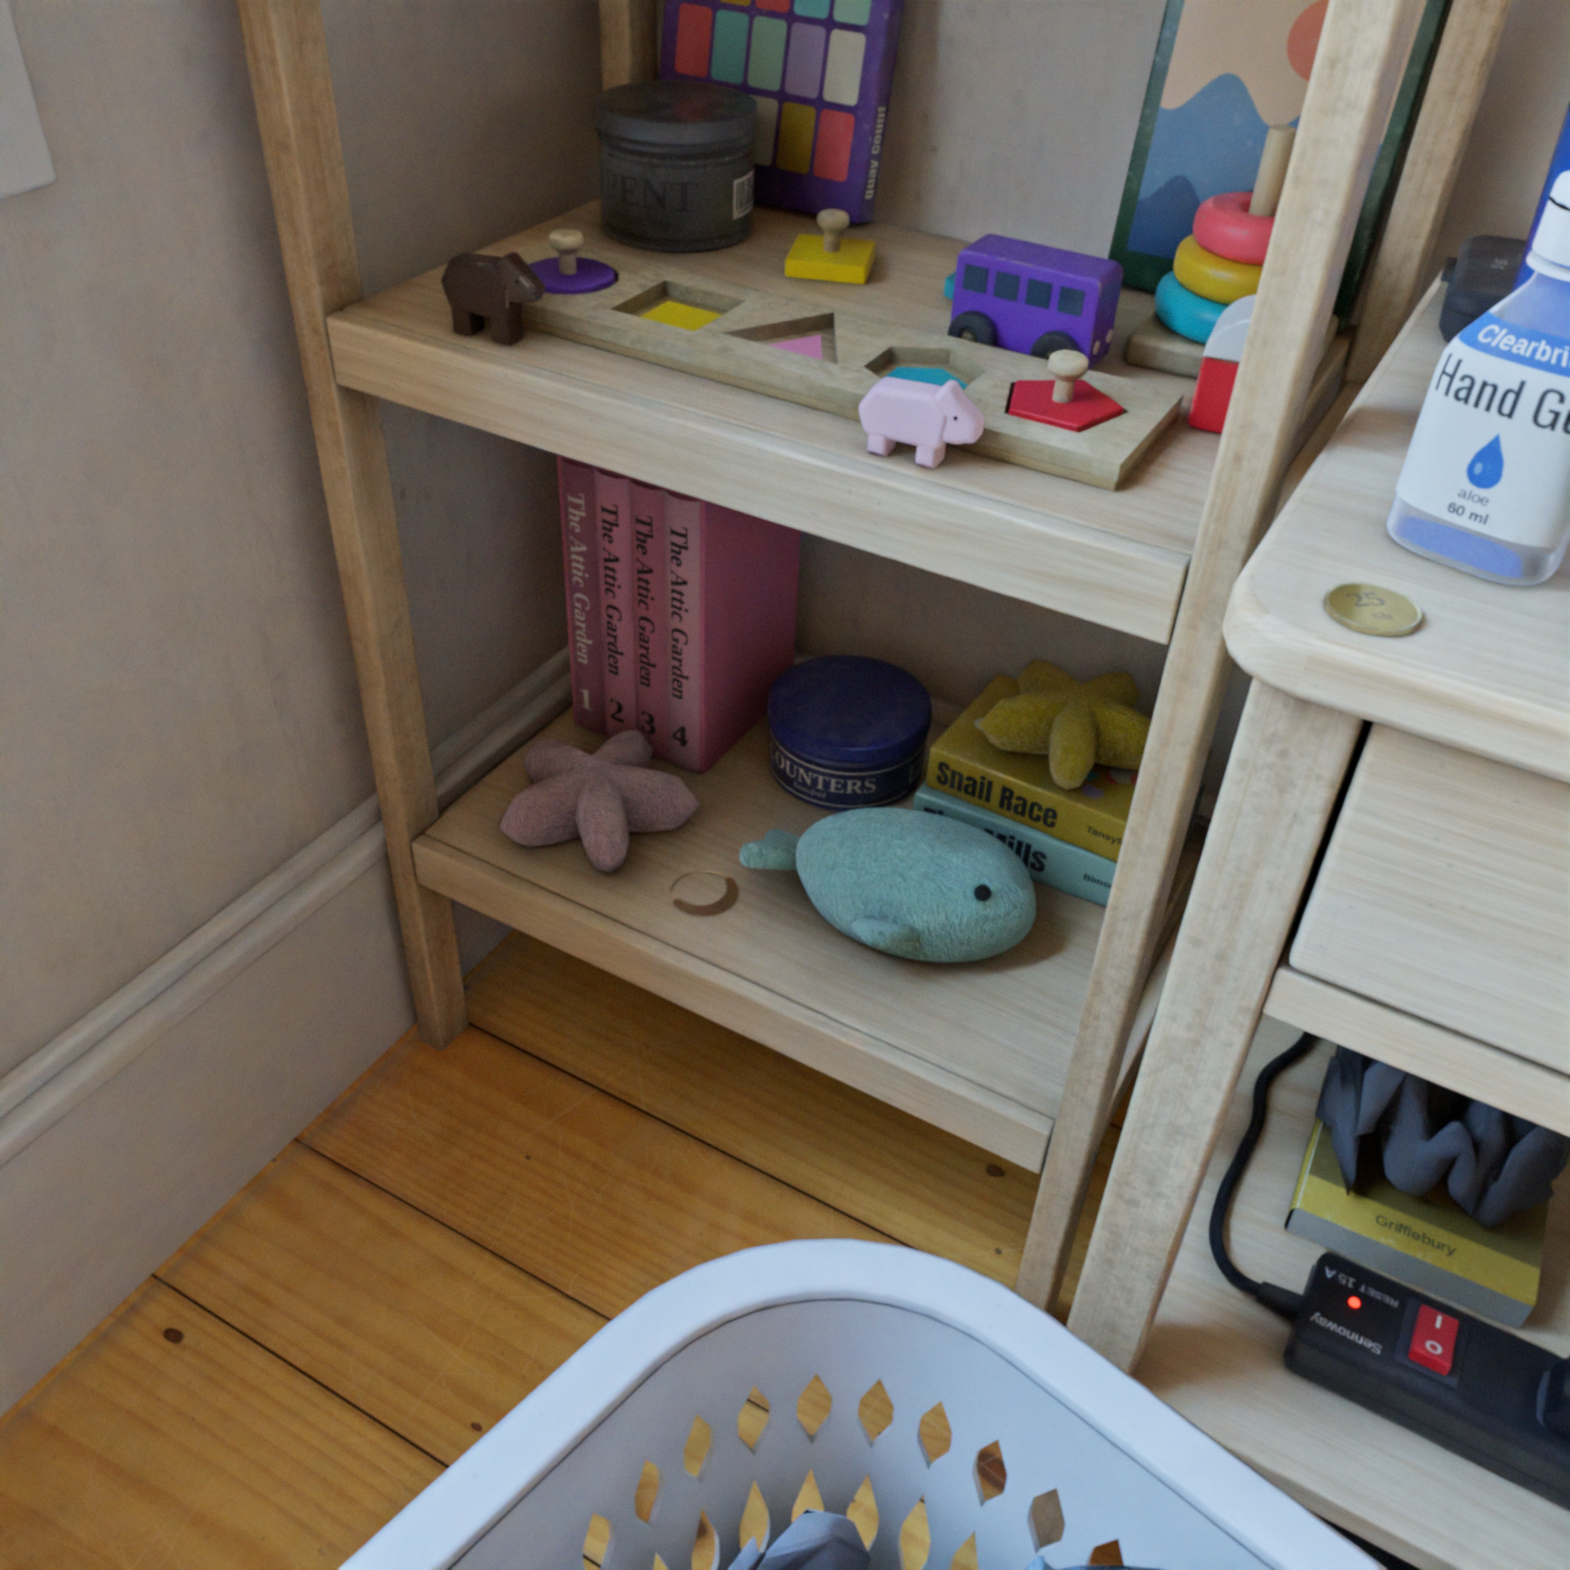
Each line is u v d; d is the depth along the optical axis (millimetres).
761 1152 932
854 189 781
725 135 721
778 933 819
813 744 876
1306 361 462
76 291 613
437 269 719
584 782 853
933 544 567
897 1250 536
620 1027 1010
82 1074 742
